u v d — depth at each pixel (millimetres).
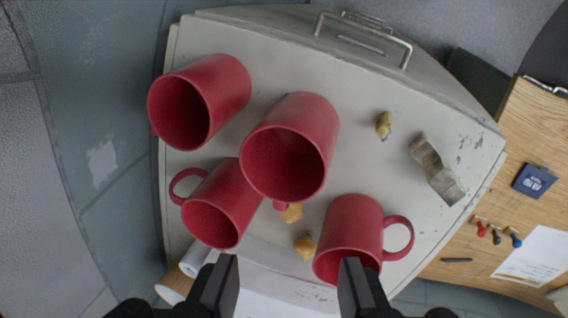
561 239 615
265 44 307
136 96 364
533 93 474
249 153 281
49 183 226
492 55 1064
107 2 224
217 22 308
